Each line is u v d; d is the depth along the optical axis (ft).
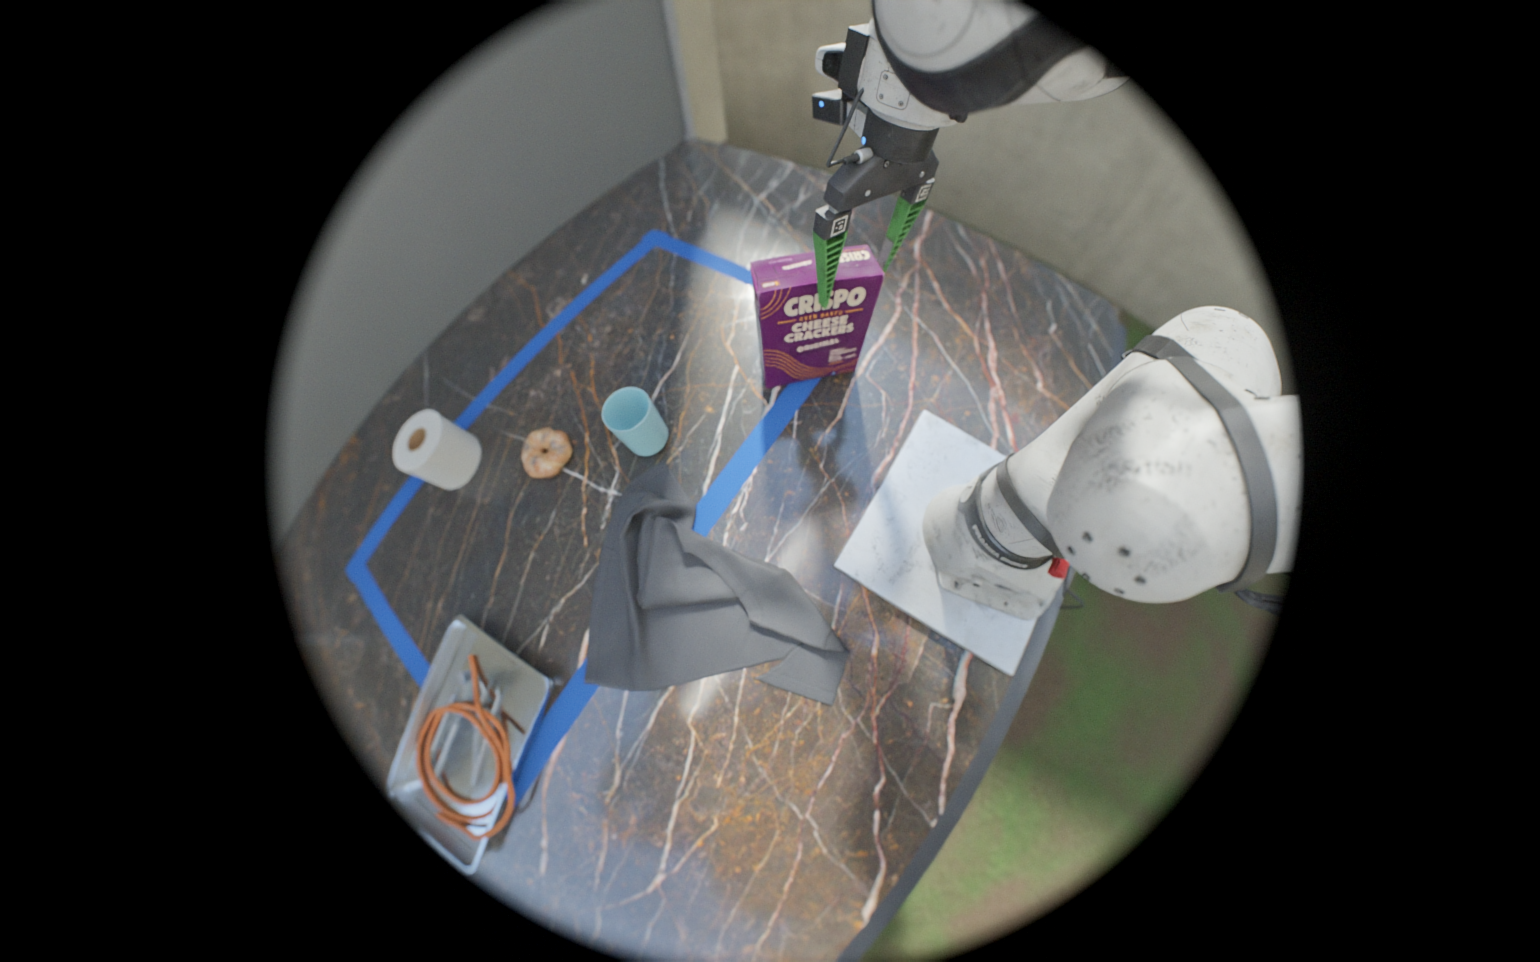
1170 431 0.464
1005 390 1.989
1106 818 3.040
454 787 1.237
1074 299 2.284
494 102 1.655
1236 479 0.378
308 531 1.698
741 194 2.707
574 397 2.006
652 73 2.384
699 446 1.879
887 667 1.486
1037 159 4.942
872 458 1.843
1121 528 0.479
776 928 1.069
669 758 1.353
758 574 1.559
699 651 1.515
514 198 2.191
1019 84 0.348
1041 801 3.221
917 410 1.942
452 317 2.283
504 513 1.754
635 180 2.863
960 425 1.907
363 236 1.479
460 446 1.722
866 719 1.409
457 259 2.090
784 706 1.436
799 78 5.866
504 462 1.862
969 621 1.496
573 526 1.729
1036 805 3.209
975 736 1.361
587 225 2.628
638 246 2.486
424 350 2.208
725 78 6.508
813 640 1.499
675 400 1.983
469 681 1.435
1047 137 4.560
